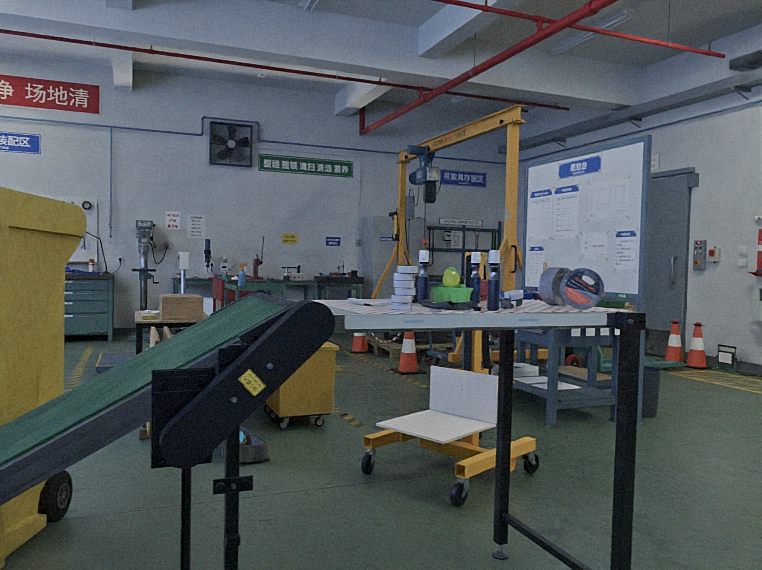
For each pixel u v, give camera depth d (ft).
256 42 19.997
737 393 17.616
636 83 25.869
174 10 19.035
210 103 28.949
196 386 4.159
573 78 24.672
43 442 4.038
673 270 24.150
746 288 21.522
